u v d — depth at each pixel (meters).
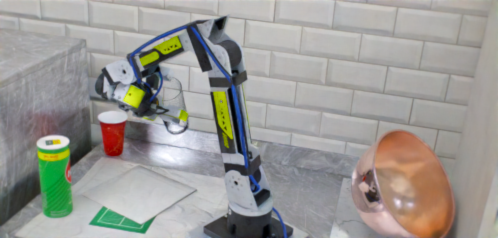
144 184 1.458
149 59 1.216
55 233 1.251
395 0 1.392
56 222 1.290
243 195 1.194
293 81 1.534
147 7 1.563
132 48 1.620
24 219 1.294
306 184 1.520
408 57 1.433
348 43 1.459
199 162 1.598
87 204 1.366
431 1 1.371
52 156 1.239
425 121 1.482
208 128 1.652
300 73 1.521
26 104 1.359
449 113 1.459
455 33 1.384
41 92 1.412
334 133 1.558
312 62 1.501
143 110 1.346
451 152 1.495
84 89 1.618
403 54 1.434
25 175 1.401
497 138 1.044
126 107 1.306
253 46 1.526
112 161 1.570
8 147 1.317
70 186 1.301
